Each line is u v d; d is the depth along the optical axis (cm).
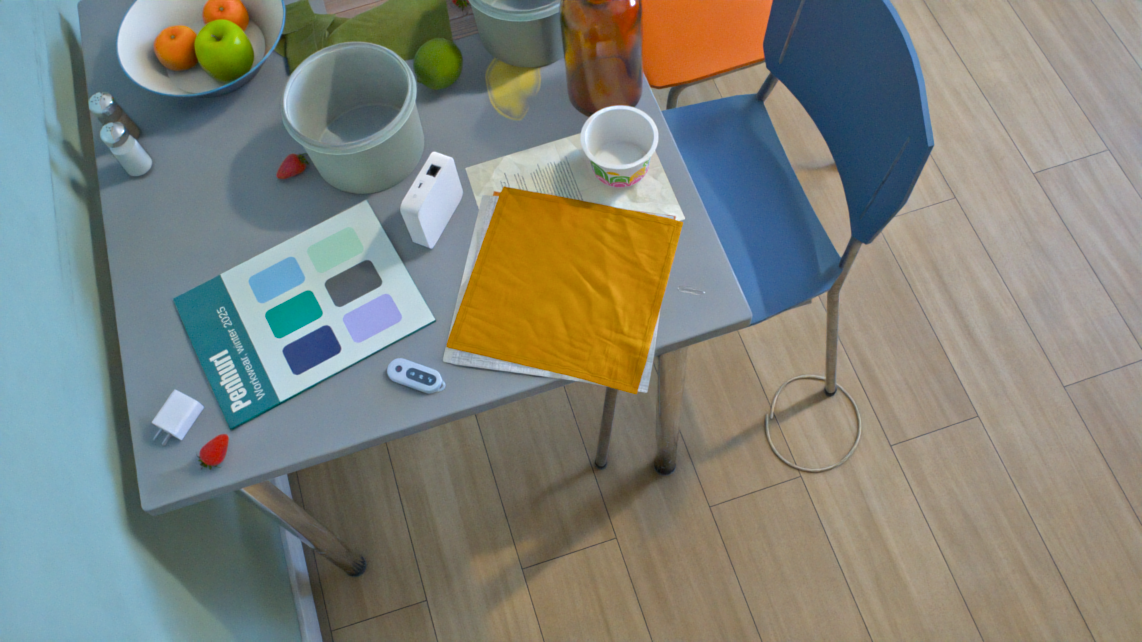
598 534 182.4
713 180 159.9
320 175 129.8
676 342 116.9
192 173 131.3
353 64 126.8
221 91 131.7
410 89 120.5
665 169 126.7
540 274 121.1
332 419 115.4
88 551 103.0
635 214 123.7
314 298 121.5
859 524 180.0
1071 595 172.4
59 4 147.4
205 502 143.7
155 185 130.9
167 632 116.0
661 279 119.8
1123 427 184.2
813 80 146.4
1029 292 196.9
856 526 179.9
